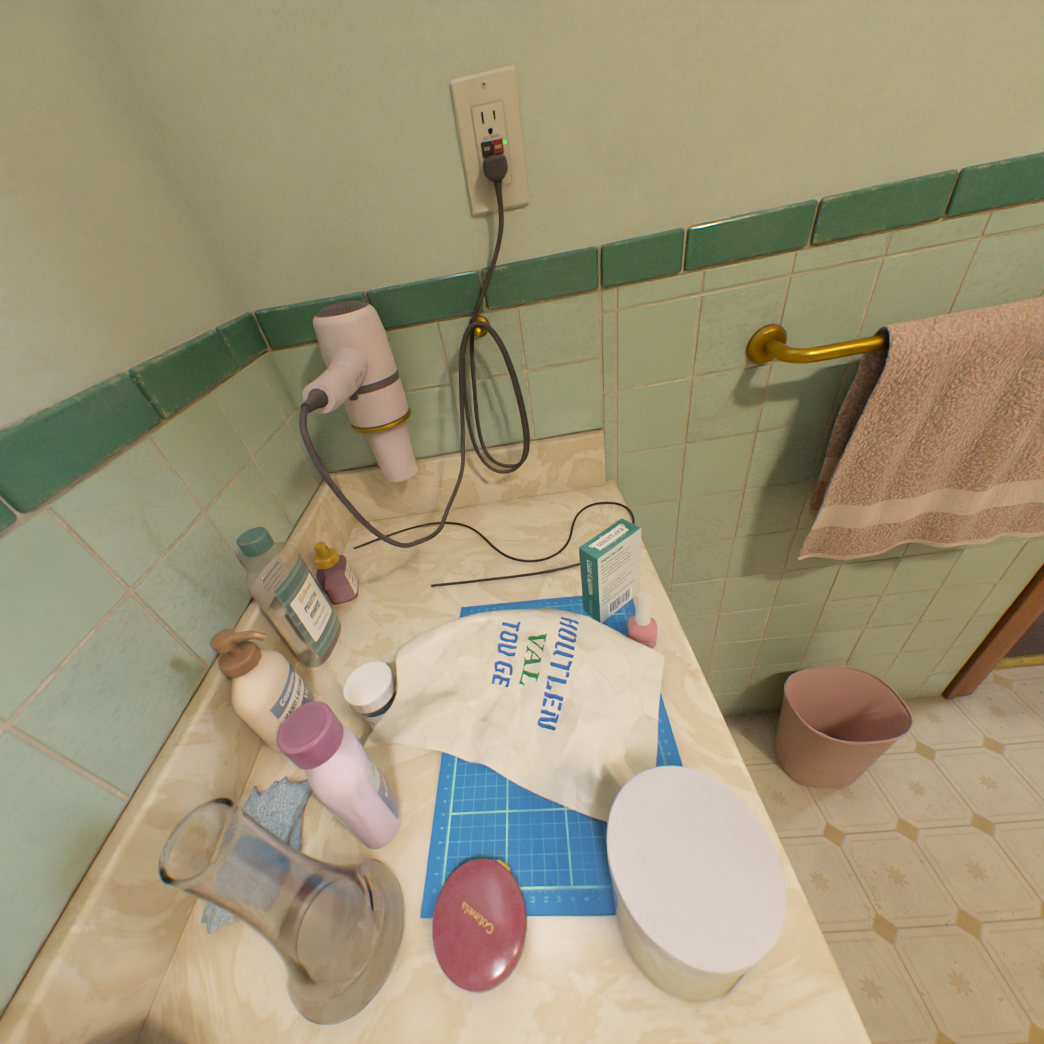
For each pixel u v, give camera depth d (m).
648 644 0.466
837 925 0.883
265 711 0.417
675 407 0.672
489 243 0.545
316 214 0.525
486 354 0.617
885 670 1.107
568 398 0.658
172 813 0.356
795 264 0.562
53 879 0.286
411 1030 0.292
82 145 0.393
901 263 0.566
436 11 0.433
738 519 0.808
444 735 0.435
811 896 0.920
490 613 0.468
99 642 0.332
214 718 0.408
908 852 0.950
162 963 0.333
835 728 1.118
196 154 0.492
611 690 0.430
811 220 0.531
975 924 0.855
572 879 0.334
